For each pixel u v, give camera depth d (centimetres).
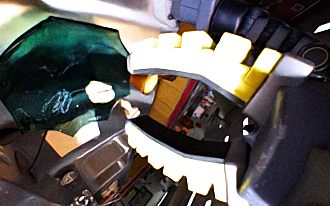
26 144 24.8
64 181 45.1
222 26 26.7
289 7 333.5
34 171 23.5
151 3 31.4
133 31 33.2
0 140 13.8
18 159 18.6
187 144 6.4
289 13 368.6
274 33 20.9
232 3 23.5
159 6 31.2
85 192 57.4
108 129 54.1
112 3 23.5
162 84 229.7
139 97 60.4
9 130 15.1
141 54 6.6
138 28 33.9
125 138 97.1
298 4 289.3
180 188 423.8
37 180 22.2
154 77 38.3
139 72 7.1
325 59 15.1
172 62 5.2
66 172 45.0
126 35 32.2
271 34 21.5
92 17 22.2
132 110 59.1
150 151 7.0
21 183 15.5
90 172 72.3
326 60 15.1
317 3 238.5
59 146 34.2
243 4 22.8
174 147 6.1
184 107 215.2
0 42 13.3
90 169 74.2
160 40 5.5
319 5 240.2
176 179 5.9
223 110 758.0
